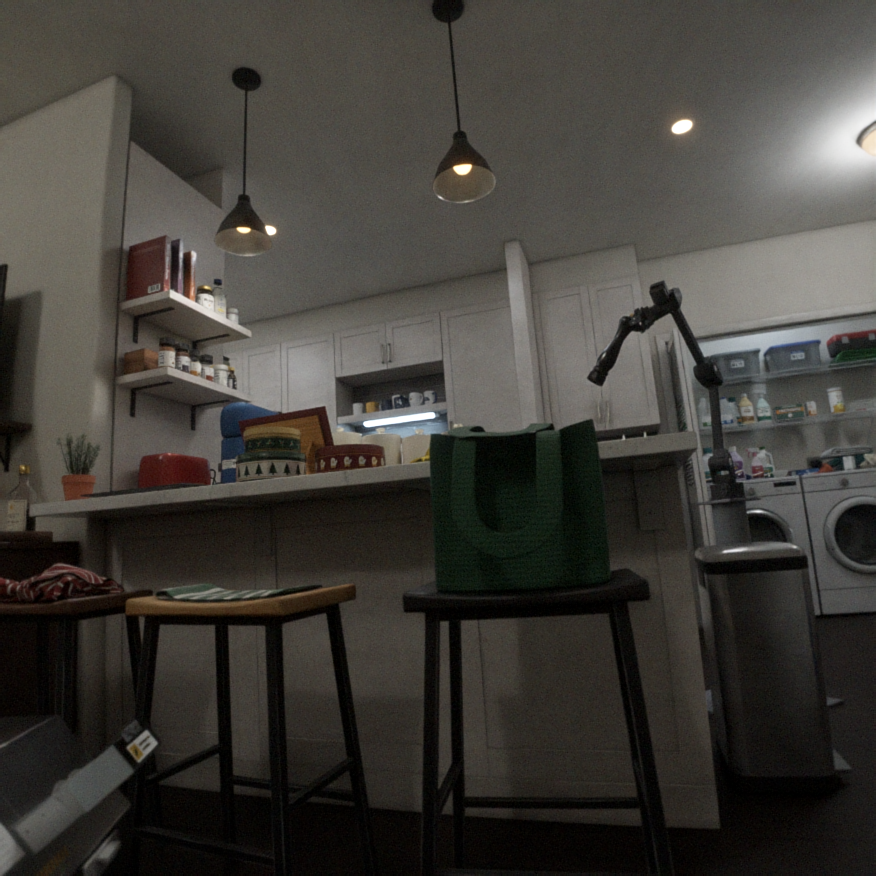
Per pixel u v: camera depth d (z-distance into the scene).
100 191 2.183
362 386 4.915
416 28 2.193
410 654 1.605
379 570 1.671
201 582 1.857
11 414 2.150
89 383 2.037
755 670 1.487
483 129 2.804
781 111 2.757
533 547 0.863
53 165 2.309
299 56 2.284
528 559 0.971
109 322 2.133
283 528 1.792
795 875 1.078
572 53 2.361
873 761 1.543
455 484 0.927
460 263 4.208
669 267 4.269
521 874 0.852
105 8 1.974
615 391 3.933
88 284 2.120
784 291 3.988
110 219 2.185
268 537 1.789
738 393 4.885
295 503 1.785
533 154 3.020
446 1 2.061
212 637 1.814
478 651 1.542
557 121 2.776
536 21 2.193
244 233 2.315
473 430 1.146
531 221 3.692
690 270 4.217
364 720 1.616
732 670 1.507
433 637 0.960
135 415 2.207
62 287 2.166
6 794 0.730
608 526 1.493
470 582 0.979
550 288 4.209
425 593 0.961
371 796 1.563
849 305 3.840
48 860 0.708
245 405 2.098
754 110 2.747
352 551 1.707
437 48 2.297
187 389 2.267
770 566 1.513
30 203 2.317
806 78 2.536
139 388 2.191
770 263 4.045
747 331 4.063
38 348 2.156
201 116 2.566
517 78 2.486
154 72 2.290
